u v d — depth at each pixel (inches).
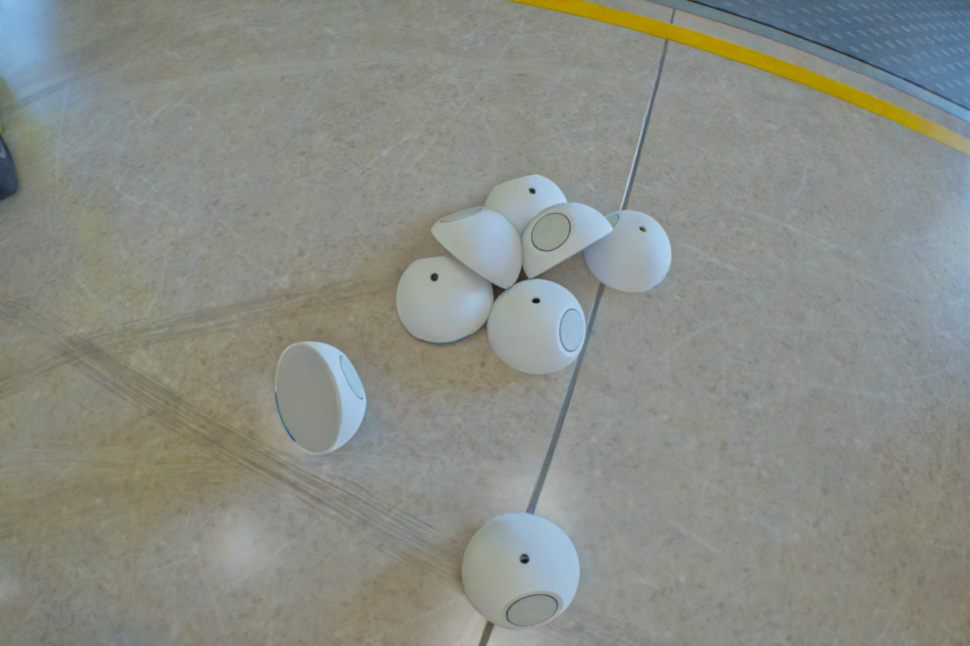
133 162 26.39
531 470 19.02
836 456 19.32
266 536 17.49
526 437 19.62
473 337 21.57
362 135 27.23
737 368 21.18
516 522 16.64
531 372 20.72
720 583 17.04
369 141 27.00
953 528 17.65
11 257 23.14
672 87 30.31
